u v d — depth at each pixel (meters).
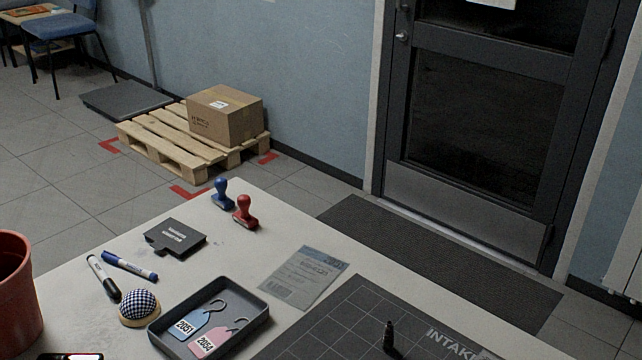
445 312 0.940
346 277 1.012
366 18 2.467
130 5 3.781
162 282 0.994
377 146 2.743
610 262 2.147
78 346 0.866
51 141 3.377
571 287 2.307
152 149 3.106
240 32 3.102
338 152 2.953
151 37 3.764
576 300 2.252
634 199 1.984
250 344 0.874
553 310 2.202
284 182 3.005
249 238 1.108
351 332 0.893
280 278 1.006
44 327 0.899
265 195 1.244
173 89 3.846
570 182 2.127
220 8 3.135
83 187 2.935
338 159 2.976
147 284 0.989
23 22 3.904
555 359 0.857
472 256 2.476
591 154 2.028
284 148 3.254
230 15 3.100
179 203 2.818
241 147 3.124
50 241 2.537
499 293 2.274
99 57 4.422
